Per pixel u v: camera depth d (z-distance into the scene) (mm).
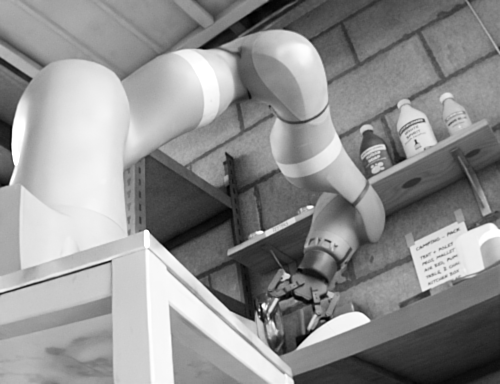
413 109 1437
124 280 417
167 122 908
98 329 533
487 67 1467
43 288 444
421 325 828
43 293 441
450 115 1351
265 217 1744
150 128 901
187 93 906
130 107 909
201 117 944
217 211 1848
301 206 1676
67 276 441
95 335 544
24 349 560
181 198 1773
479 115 1426
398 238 1434
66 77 742
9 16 1736
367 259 1465
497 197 1304
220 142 2020
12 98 2493
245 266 1688
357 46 1808
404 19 1730
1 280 464
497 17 1508
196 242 1881
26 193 602
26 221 582
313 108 1065
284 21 1740
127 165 902
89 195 681
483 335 986
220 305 540
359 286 1446
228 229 1817
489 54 1479
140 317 395
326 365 982
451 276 1296
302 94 1035
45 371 615
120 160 749
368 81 1717
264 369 615
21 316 437
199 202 1799
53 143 694
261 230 1731
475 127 1239
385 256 1436
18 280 457
